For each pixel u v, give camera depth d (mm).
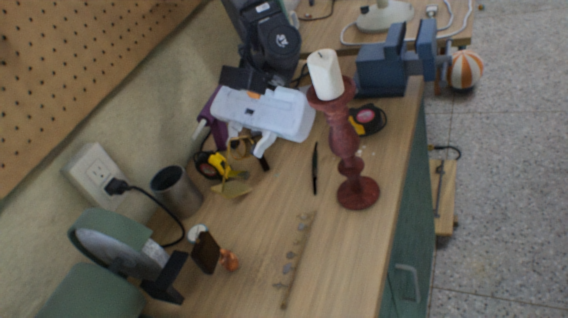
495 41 2382
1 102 549
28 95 581
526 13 2493
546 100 1916
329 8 1313
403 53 832
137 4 757
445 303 1381
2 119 551
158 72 841
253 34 685
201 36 964
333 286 591
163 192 743
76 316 486
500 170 1708
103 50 693
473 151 1828
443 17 1051
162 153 859
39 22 592
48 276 640
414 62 832
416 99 842
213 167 808
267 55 637
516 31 2390
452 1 1097
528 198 1572
